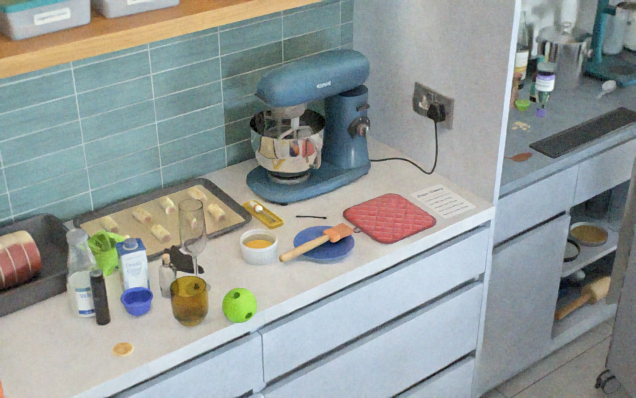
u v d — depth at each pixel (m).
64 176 2.192
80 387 1.733
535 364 3.174
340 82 2.290
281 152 2.255
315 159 2.311
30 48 1.727
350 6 2.540
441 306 2.381
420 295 2.301
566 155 2.632
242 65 2.389
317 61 2.287
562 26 3.048
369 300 2.178
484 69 2.211
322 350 2.144
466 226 2.283
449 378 2.553
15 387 1.733
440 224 2.246
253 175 2.389
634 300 2.813
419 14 2.339
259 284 2.025
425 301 2.408
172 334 1.872
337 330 2.148
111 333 1.874
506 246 2.669
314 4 2.456
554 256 2.857
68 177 2.200
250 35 2.366
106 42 1.799
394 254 2.146
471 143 2.331
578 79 3.029
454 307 2.422
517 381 3.098
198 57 2.293
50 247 2.148
